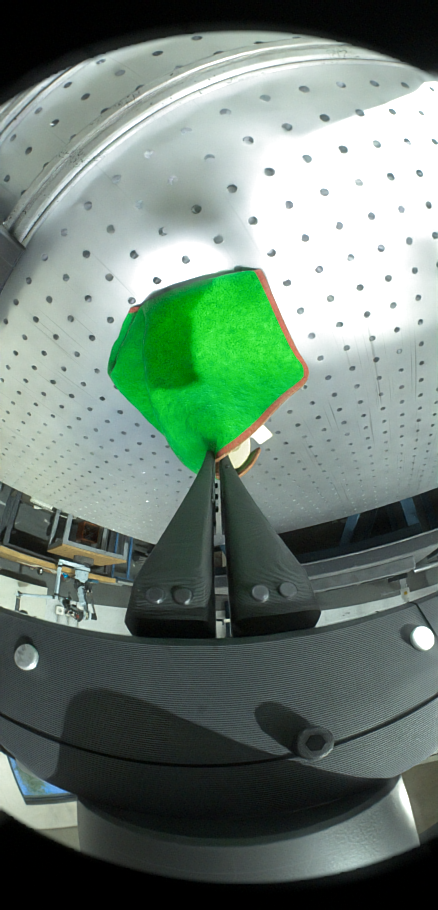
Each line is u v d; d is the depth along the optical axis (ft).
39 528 6.256
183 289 0.452
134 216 0.321
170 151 0.213
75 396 0.711
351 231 0.363
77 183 0.220
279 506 1.559
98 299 0.466
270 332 0.584
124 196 0.278
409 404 0.821
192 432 0.490
